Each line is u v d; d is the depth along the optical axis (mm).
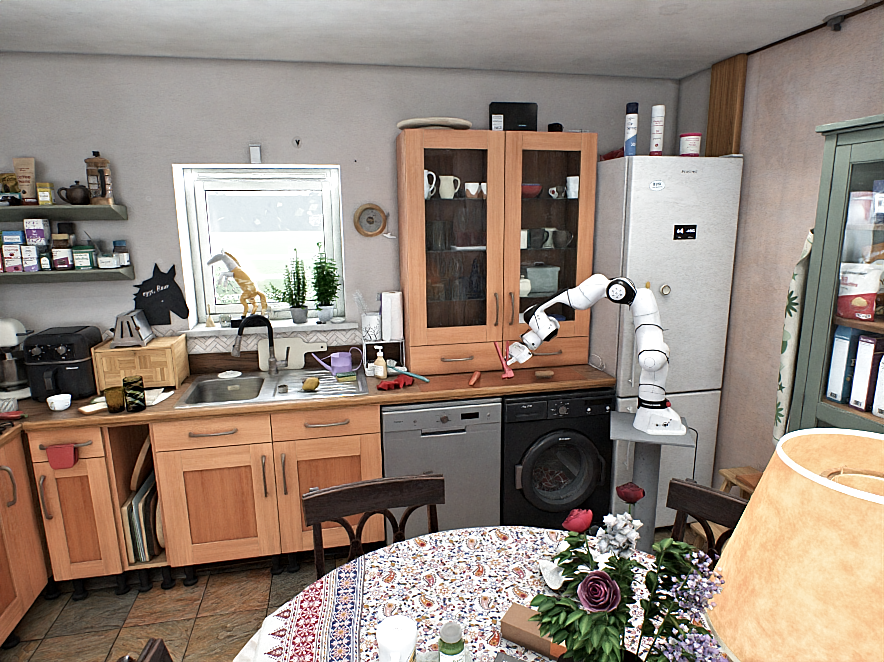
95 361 2555
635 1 1991
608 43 2481
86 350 2511
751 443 2760
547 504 2762
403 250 2836
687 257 2674
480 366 2895
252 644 1261
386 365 2788
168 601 2490
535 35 2364
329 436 2528
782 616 779
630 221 2578
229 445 2450
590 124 3105
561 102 3045
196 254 2995
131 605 2465
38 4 1935
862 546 718
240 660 1215
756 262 2666
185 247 2877
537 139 2716
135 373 2606
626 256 2624
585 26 2255
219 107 2696
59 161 2598
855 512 728
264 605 2462
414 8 2043
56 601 2490
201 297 3044
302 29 2254
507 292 2844
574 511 1011
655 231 2610
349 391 2611
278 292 3011
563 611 948
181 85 2642
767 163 2565
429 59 2712
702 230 2662
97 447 2323
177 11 2033
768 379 2630
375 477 2616
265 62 2698
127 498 2511
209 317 2950
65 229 2580
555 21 2194
